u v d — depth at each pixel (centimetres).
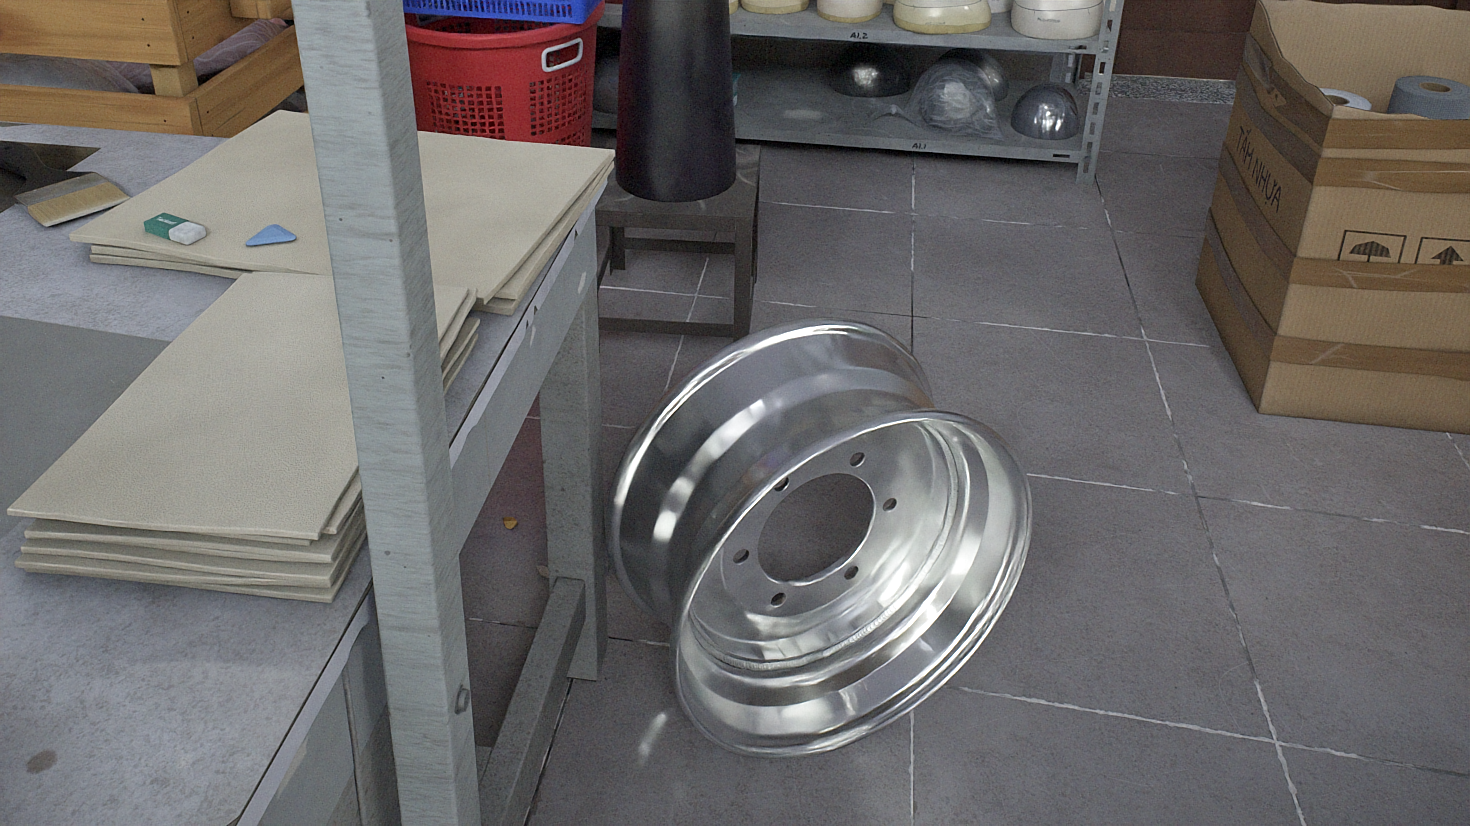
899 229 261.0
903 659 150.8
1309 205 186.9
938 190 278.3
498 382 96.8
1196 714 150.5
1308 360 197.1
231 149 126.5
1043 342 222.0
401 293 64.1
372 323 65.3
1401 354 193.6
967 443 141.8
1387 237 186.8
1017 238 257.7
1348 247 188.5
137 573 74.2
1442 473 191.7
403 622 74.5
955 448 142.9
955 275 243.4
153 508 74.3
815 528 177.5
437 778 79.9
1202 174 287.0
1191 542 176.6
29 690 68.9
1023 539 145.6
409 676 76.4
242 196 116.8
